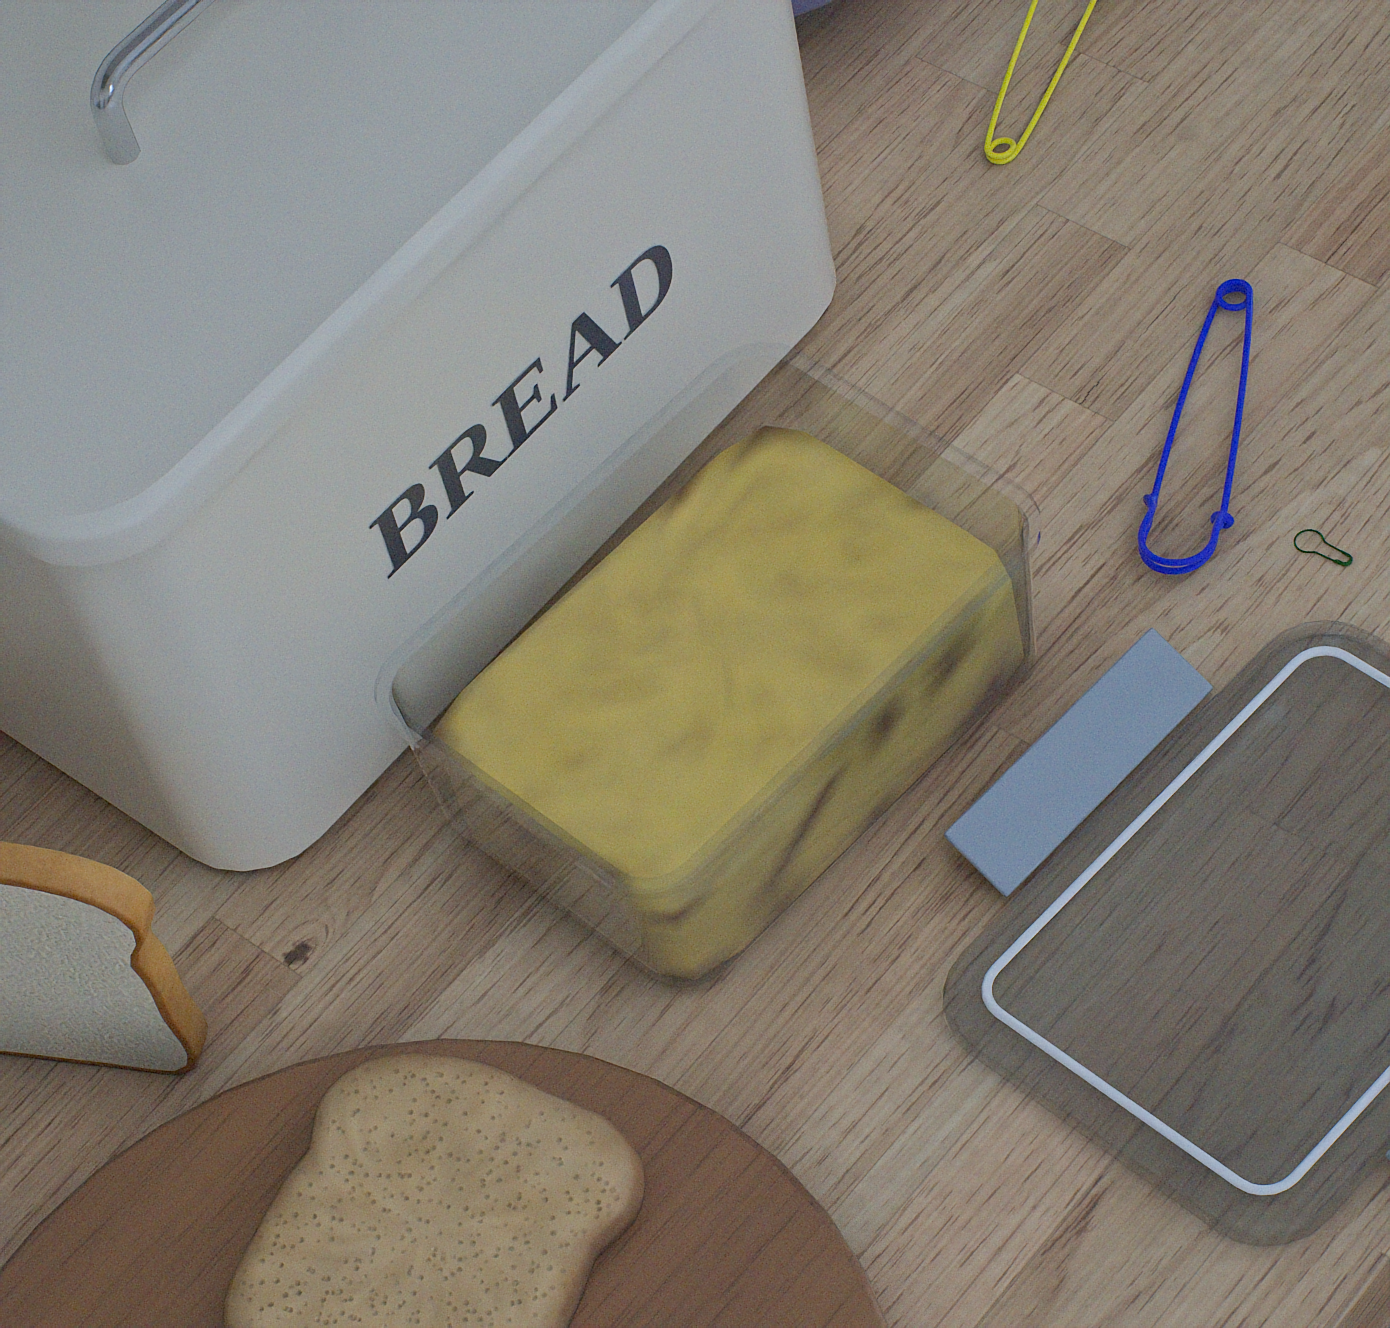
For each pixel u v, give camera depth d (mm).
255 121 1197
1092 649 1262
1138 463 1305
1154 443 1309
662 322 1283
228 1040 1230
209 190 1182
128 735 1211
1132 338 1339
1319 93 1392
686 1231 1134
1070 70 1421
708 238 1281
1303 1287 1113
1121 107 1405
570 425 1268
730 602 1247
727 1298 1119
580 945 1228
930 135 1414
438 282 1173
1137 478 1301
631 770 1209
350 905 1253
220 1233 1162
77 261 1174
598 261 1236
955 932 1206
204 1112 1189
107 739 1231
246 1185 1170
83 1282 1160
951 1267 1137
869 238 1389
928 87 1429
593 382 1267
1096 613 1271
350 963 1239
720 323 1312
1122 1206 1139
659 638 1237
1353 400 1305
